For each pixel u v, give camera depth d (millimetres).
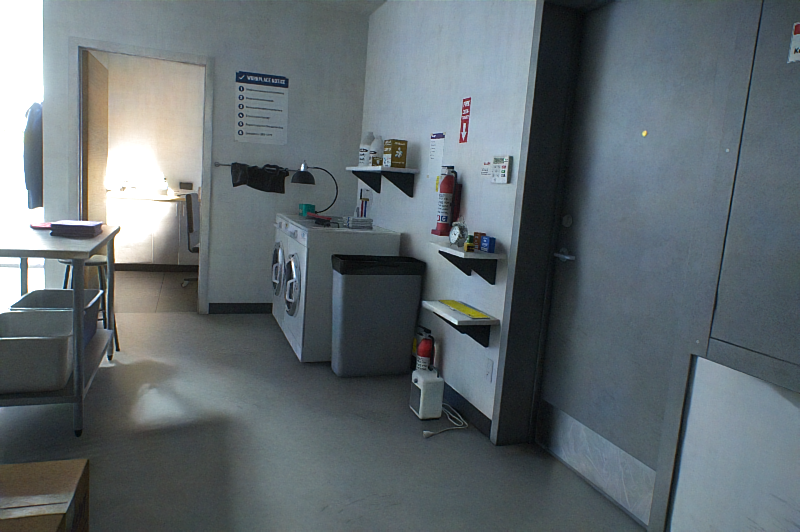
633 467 2219
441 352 3426
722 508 1624
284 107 4865
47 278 4436
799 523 1421
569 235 2629
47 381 2513
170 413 2860
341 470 2431
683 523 1749
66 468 794
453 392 3251
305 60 4866
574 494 2386
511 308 2688
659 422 2105
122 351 3747
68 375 2654
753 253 1399
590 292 2483
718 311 1487
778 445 1476
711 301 1509
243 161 4817
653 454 2128
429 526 2078
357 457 2557
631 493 2226
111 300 3501
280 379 3463
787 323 1316
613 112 2376
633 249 2250
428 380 2978
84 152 4500
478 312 2881
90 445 2474
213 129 4693
